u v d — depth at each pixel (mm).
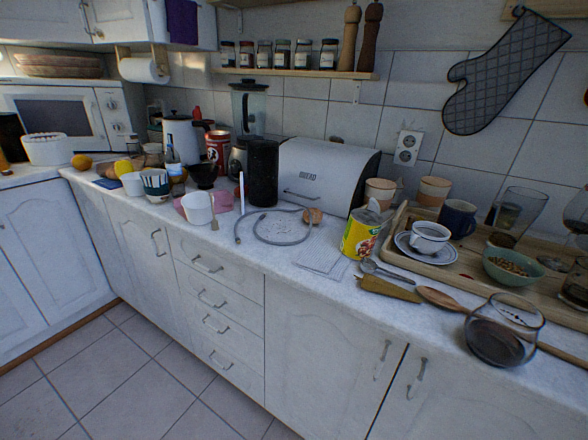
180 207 806
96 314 1489
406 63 793
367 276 515
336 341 601
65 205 1154
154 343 1370
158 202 824
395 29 779
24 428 1013
